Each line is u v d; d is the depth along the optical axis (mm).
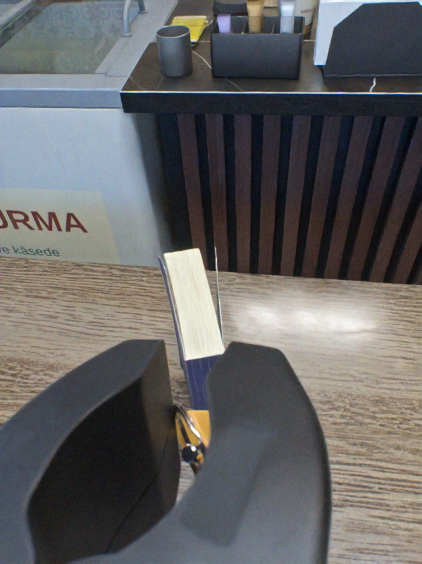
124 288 602
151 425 128
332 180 787
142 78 604
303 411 100
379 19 520
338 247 875
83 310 580
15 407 491
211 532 72
